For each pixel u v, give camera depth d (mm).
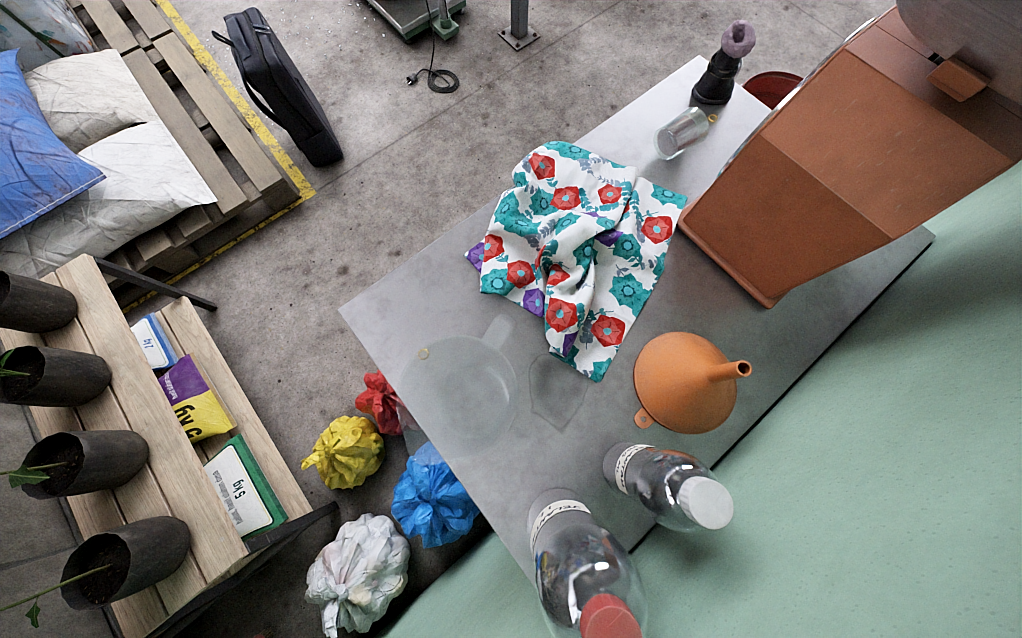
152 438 789
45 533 927
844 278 531
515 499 445
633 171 568
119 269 991
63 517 981
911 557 214
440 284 529
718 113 621
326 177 1484
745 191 428
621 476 374
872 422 330
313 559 1084
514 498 446
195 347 1128
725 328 509
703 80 605
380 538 967
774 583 265
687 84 640
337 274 1357
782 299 521
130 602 700
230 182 1324
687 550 365
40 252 1103
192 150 1367
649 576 374
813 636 217
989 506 208
